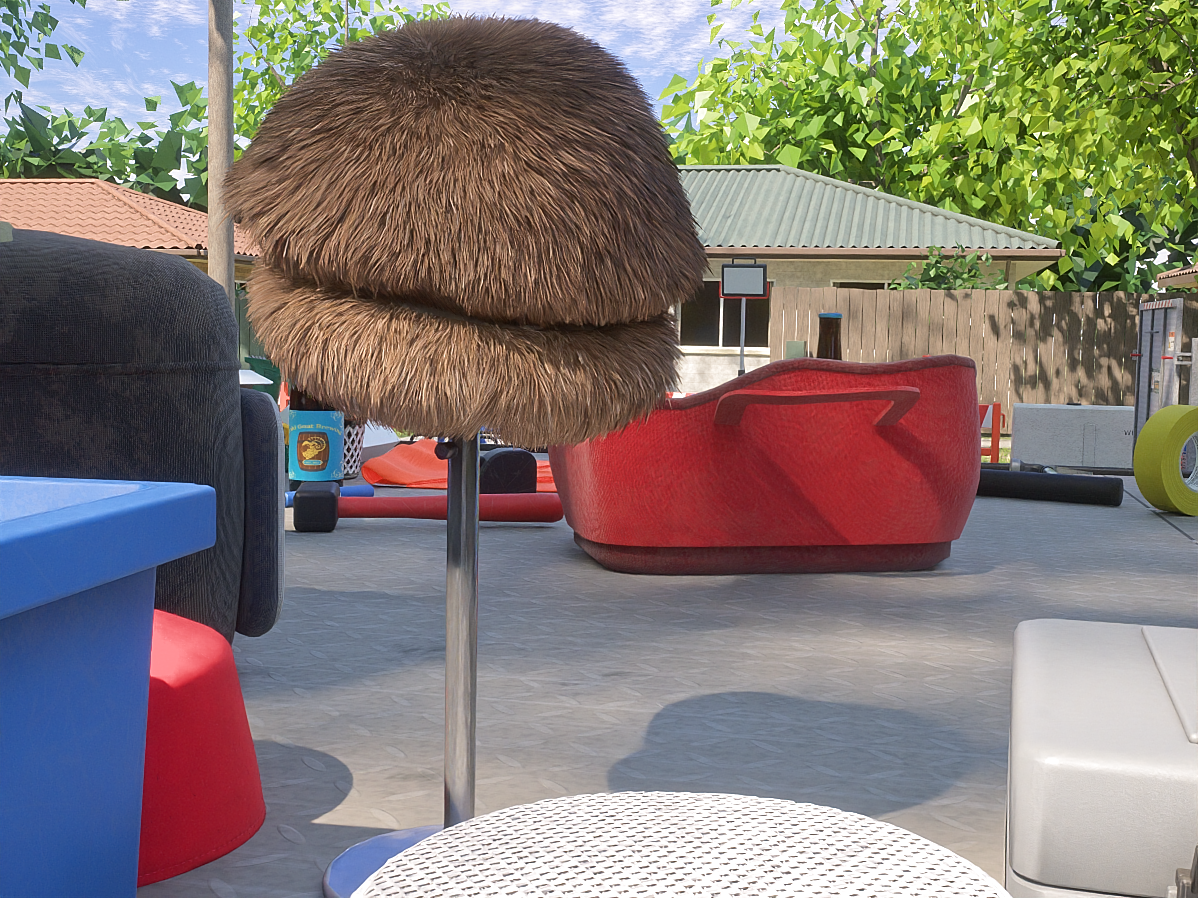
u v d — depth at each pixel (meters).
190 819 0.580
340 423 1.863
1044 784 0.396
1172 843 0.387
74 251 0.767
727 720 0.818
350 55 0.507
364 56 0.507
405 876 0.363
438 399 0.488
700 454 1.257
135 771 0.474
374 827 0.633
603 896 0.344
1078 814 0.393
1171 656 0.500
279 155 0.494
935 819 0.658
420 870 0.367
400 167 0.467
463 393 0.484
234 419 0.833
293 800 0.667
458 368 0.479
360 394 0.492
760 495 1.277
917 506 1.313
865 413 1.282
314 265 0.482
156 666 0.583
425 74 0.483
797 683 0.908
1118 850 0.391
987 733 0.802
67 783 0.431
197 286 0.807
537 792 0.685
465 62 0.497
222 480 0.821
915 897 0.351
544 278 0.477
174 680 0.582
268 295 0.507
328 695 0.857
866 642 1.033
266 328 0.513
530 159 0.474
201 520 0.474
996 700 0.875
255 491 0.844
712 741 0.776
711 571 1.304
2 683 0.392
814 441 1.281
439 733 0.781
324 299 0.494
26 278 0.742
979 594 1.234
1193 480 1.856
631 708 0.840
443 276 0.476
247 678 0.894
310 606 1.125
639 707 0.843
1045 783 0.396
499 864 0.367
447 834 0.394
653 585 1.247
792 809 0.419
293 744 0.755
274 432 0.848
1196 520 1.770
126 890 0.475
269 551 0.850
